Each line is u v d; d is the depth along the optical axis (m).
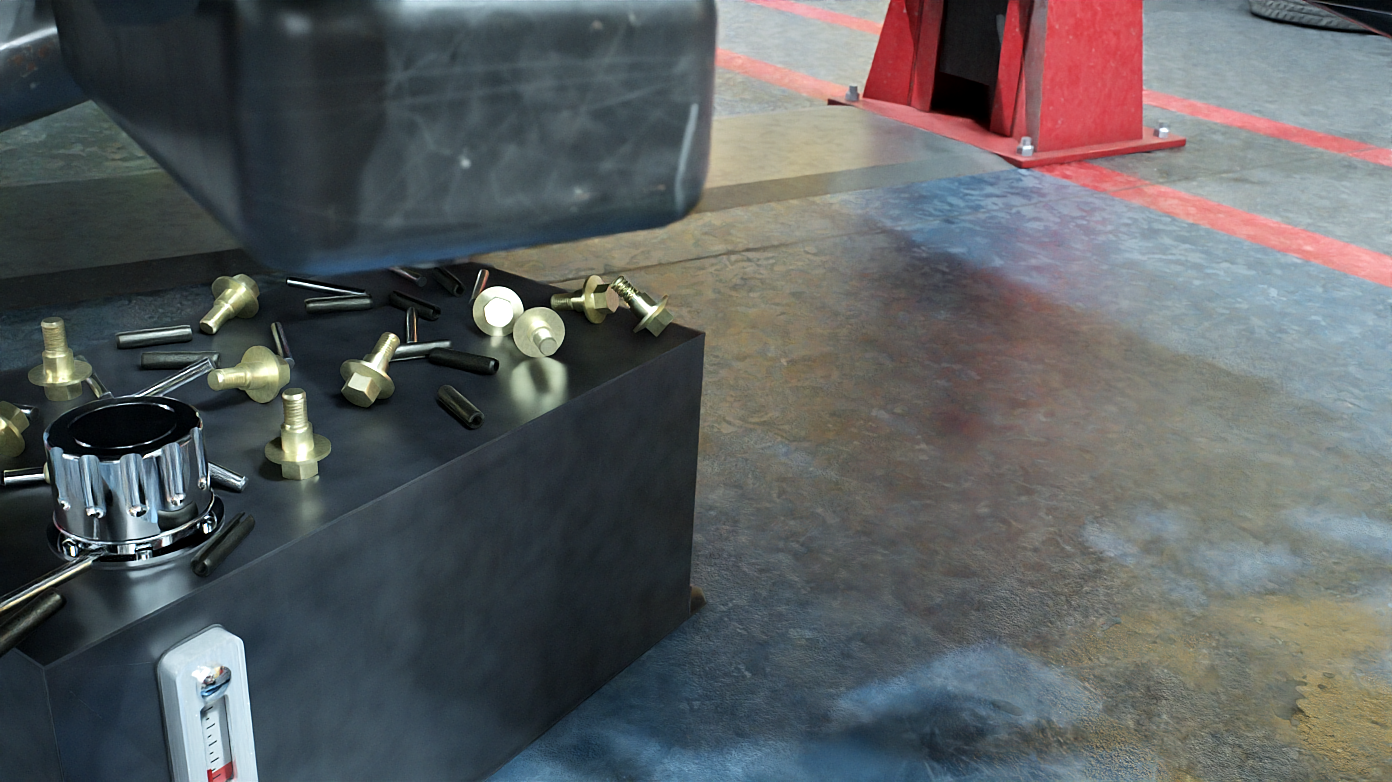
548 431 0.788
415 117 0.254
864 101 2.754
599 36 0.270
